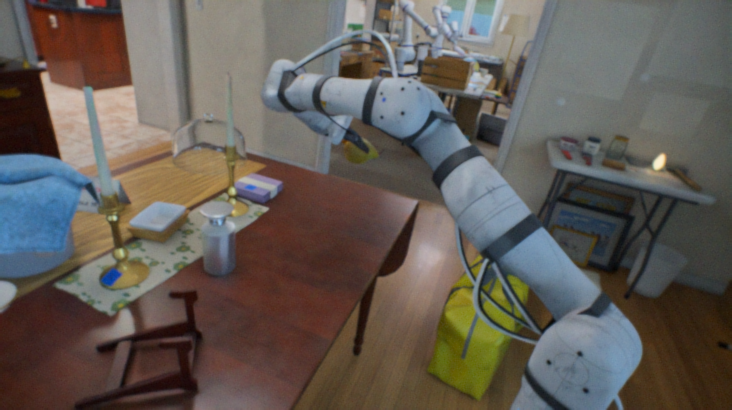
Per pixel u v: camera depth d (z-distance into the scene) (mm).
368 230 1119
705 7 1940
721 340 2048
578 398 434
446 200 559
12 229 683
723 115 2086
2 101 1781
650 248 2158
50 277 780
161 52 3379
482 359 1444
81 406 555
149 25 3311
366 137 4398
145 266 836
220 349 684
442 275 2237
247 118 3261
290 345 713
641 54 2114
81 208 1005
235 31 2976
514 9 7429
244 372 650
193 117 3475
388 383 1540
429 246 2500
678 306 2275
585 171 2030
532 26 7432
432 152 615
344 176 3323
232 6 2901
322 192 1299
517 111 2456
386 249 1043
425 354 1697
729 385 1767
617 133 2308
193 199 1139
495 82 7466
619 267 2586
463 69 3609
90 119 650
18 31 2116
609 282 2406
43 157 815
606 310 462
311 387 1478
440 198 3186
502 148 2584
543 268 496
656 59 2098
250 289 832
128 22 3381
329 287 873
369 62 5810
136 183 1178
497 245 495
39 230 730
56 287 760
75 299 740
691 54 2034
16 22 2095
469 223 521
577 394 433
